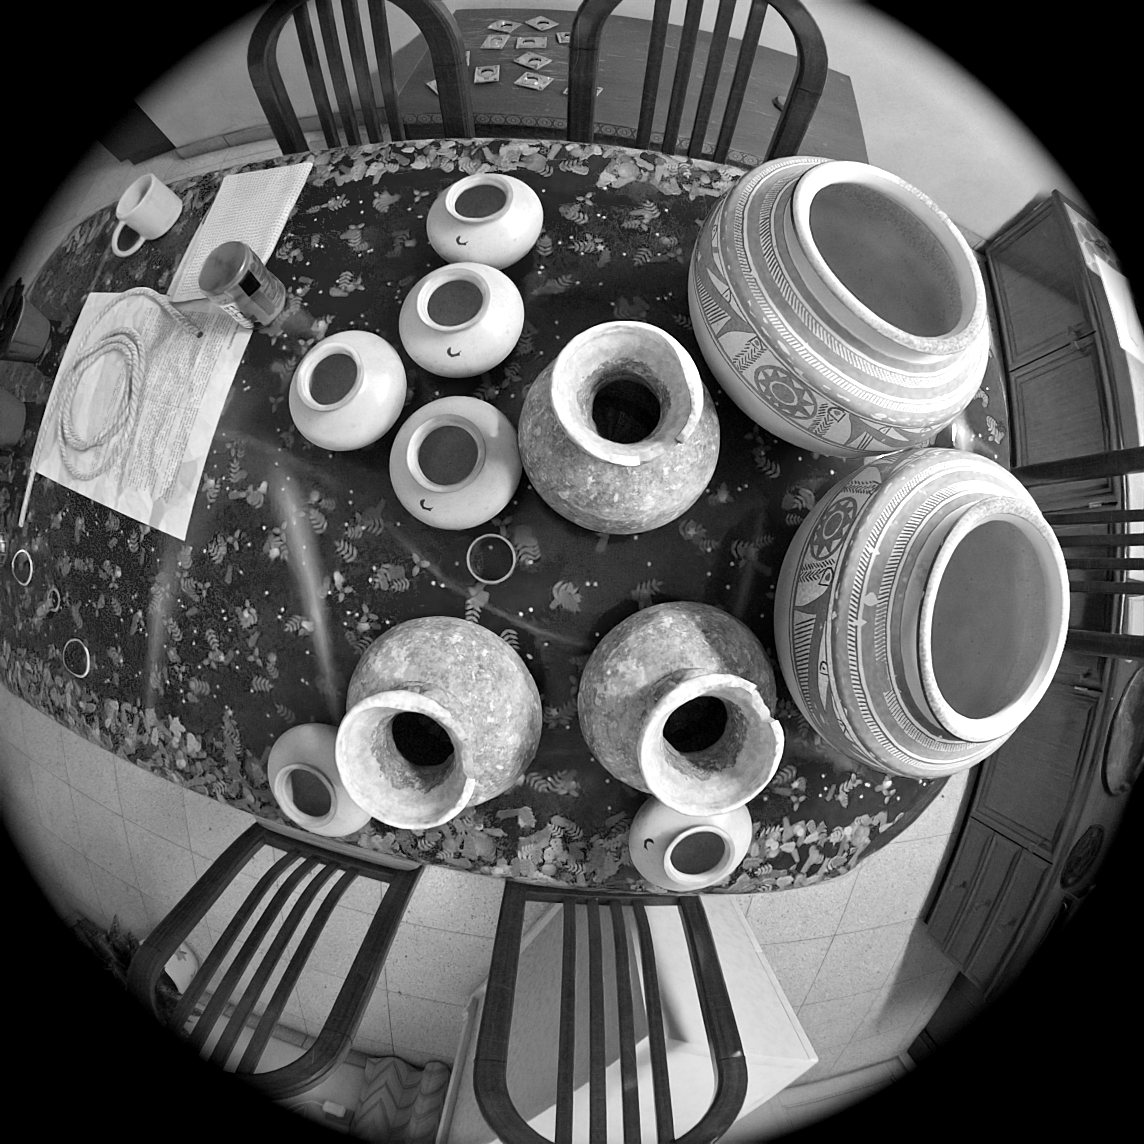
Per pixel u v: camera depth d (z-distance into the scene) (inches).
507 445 19.13
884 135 41.03
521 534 22.17
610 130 33.01
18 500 22.38
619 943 26.58
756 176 14.40
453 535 22.18
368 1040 49.92
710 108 21.90
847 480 16.46
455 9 34.13
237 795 21.71
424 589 22.11
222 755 21.84
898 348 13.10
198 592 22.14
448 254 19.85
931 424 14.31
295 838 33.14
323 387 21.41
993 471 13.84
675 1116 20.79
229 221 22.37
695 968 24.89
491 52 32.70
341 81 19.83
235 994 50.06
